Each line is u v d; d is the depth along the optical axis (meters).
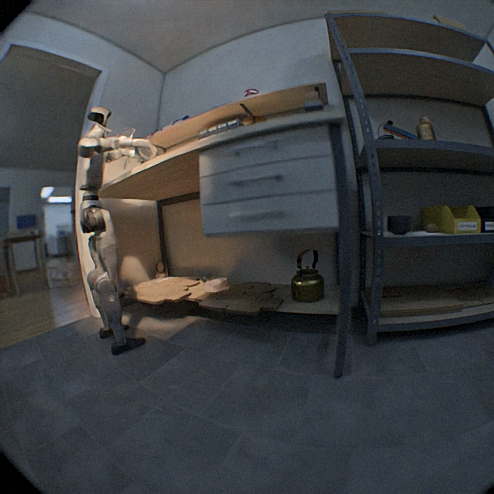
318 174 0.524
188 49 1.238
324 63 1.012
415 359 0.555
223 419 0.432
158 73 1.441
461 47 0.379
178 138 1.421
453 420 0.221
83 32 0.477
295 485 0.205
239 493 0.185
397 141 0.602
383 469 0.187
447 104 0.745
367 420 0.363
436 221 0.734
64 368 0.476
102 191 0.927
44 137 1.598
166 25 0.852
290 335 0.926
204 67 1.345
